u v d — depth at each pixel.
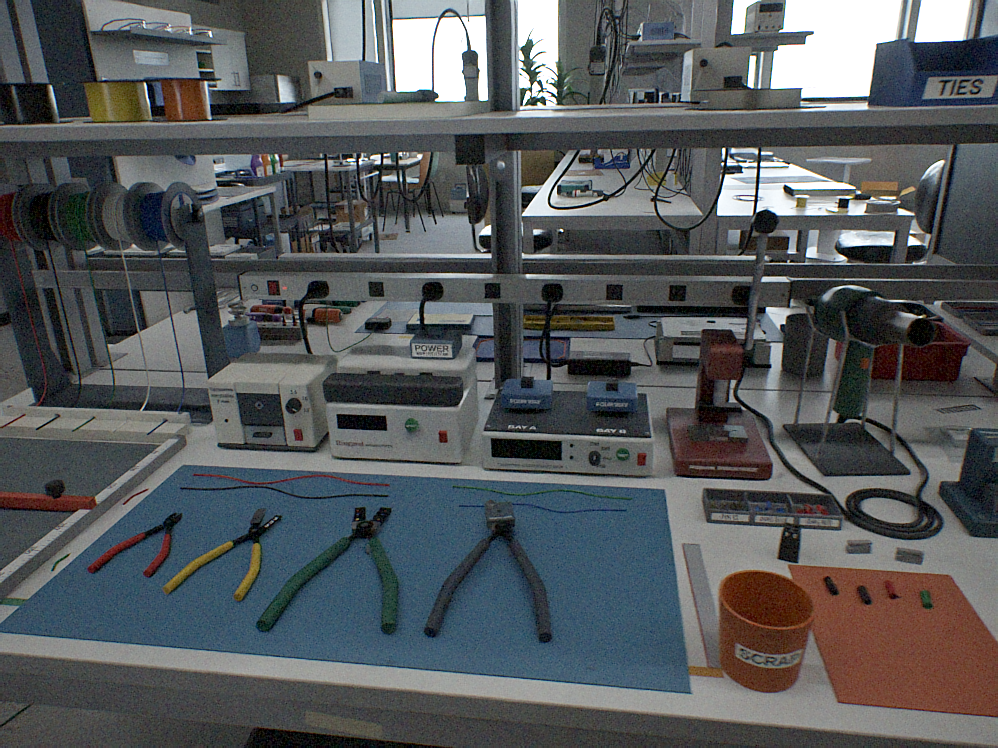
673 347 1.529
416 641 0.721
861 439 1.095
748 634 0.634
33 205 1.172
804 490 0.976
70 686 0.737
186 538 0.901
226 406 1.104
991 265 1.227
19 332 1.259
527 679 0.673
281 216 5.440
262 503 0.974
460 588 0.796
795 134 1.039
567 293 1.197
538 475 1.031
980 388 1.286
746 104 0.916
